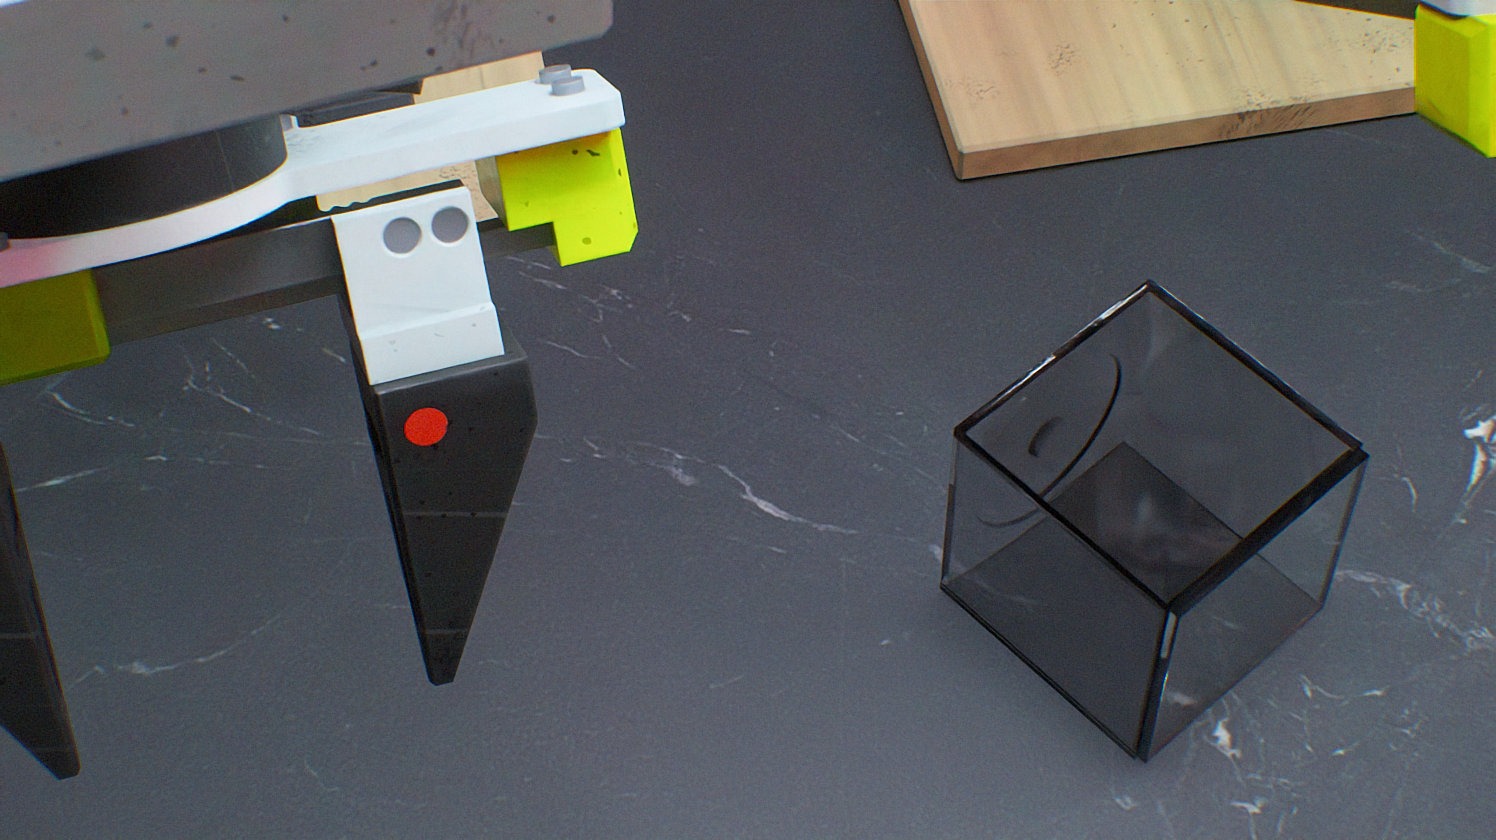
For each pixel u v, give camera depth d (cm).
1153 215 83.3
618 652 73.9
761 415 78.8
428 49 30.4
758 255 82.6
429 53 30.5
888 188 84.2
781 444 78.2
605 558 75.8
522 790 71.3
